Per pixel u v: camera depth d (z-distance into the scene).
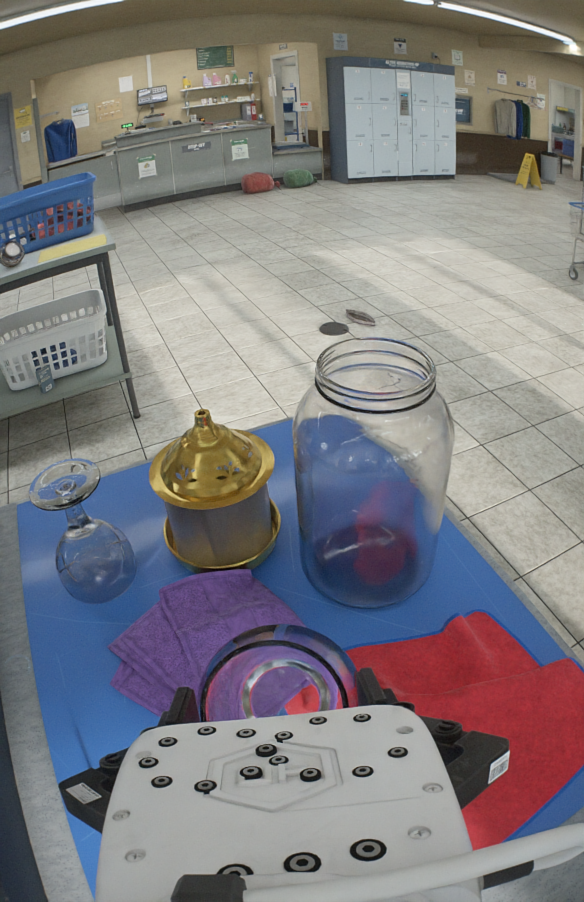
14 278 1.937
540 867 0.104
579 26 3.853
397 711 0.172
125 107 7.253
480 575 0.629
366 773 0.134
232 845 0.105
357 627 0.587
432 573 0.638
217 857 0.101
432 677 0.528
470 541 0.676
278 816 0.117
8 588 0.643
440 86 6.330
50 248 2.145
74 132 6.579
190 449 0.574
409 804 0.117
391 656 0.552
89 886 0.354
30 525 0.730
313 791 0.128
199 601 0.583
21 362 2.317
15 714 0.502
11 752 0.464
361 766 0.138
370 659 0.551
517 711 0.481
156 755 0.155
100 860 0.102
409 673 0.534
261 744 0.160
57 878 0.357
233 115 8.069
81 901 0.342
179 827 0.114
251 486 0.581
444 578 0.631
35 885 0.335
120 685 0.523
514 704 0.485
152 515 0.738
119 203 6.296
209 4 4.322
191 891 0.068
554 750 0.441
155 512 0.743
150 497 0.767
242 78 7.679
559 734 0.454
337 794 0.125
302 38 5.707
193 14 4.821
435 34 6.182
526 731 0.464
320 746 0.154
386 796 0.122
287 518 0.723
